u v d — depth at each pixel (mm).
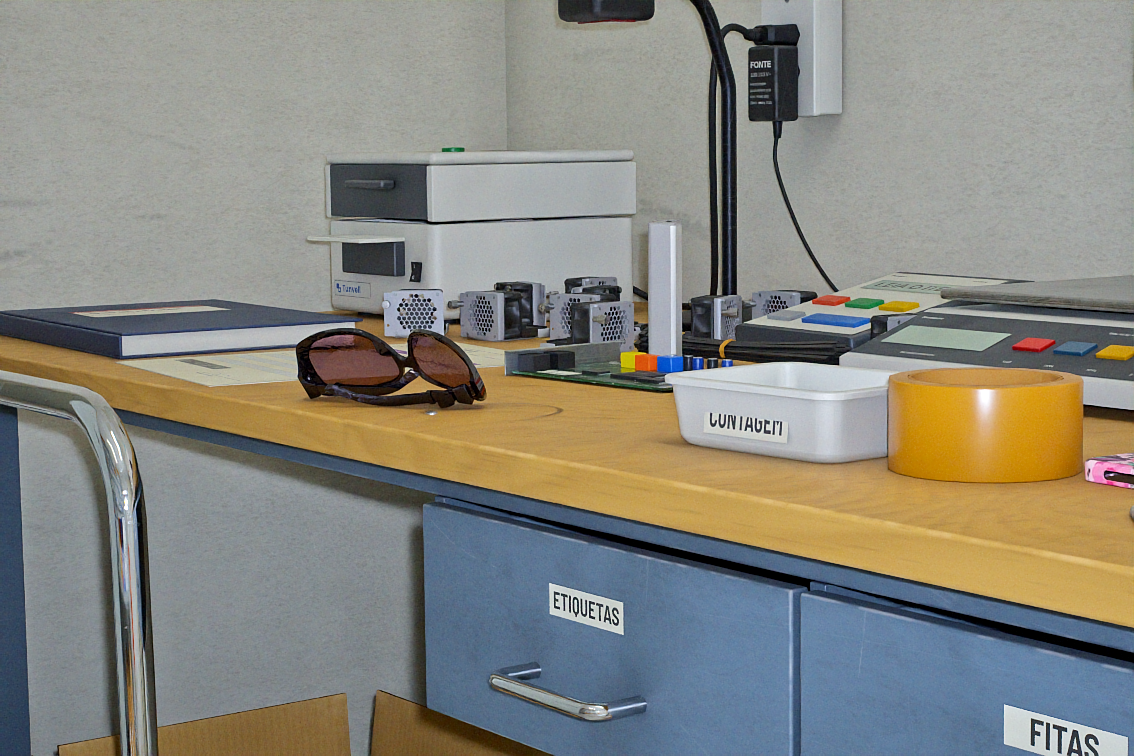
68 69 2236
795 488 1100
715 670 1158
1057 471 1115
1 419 2019
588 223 2172
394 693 2523
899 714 1048
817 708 1095
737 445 1222
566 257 2159
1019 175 1922
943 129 1991
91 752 1906
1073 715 960
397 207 2115
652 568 1196
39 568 2260
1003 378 1185
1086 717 954
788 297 1867
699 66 2262
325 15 2402
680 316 1695
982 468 1107
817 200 2133
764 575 1538
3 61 2195
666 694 1194
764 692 1127
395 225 2121
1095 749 950
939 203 2002
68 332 1893
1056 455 1114
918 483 1110
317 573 2452
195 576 2364
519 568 1300
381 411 1433
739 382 1213
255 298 2380
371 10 2435
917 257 2029
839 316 1730
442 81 2496
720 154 2245
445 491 1378
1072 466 1125
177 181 2315
